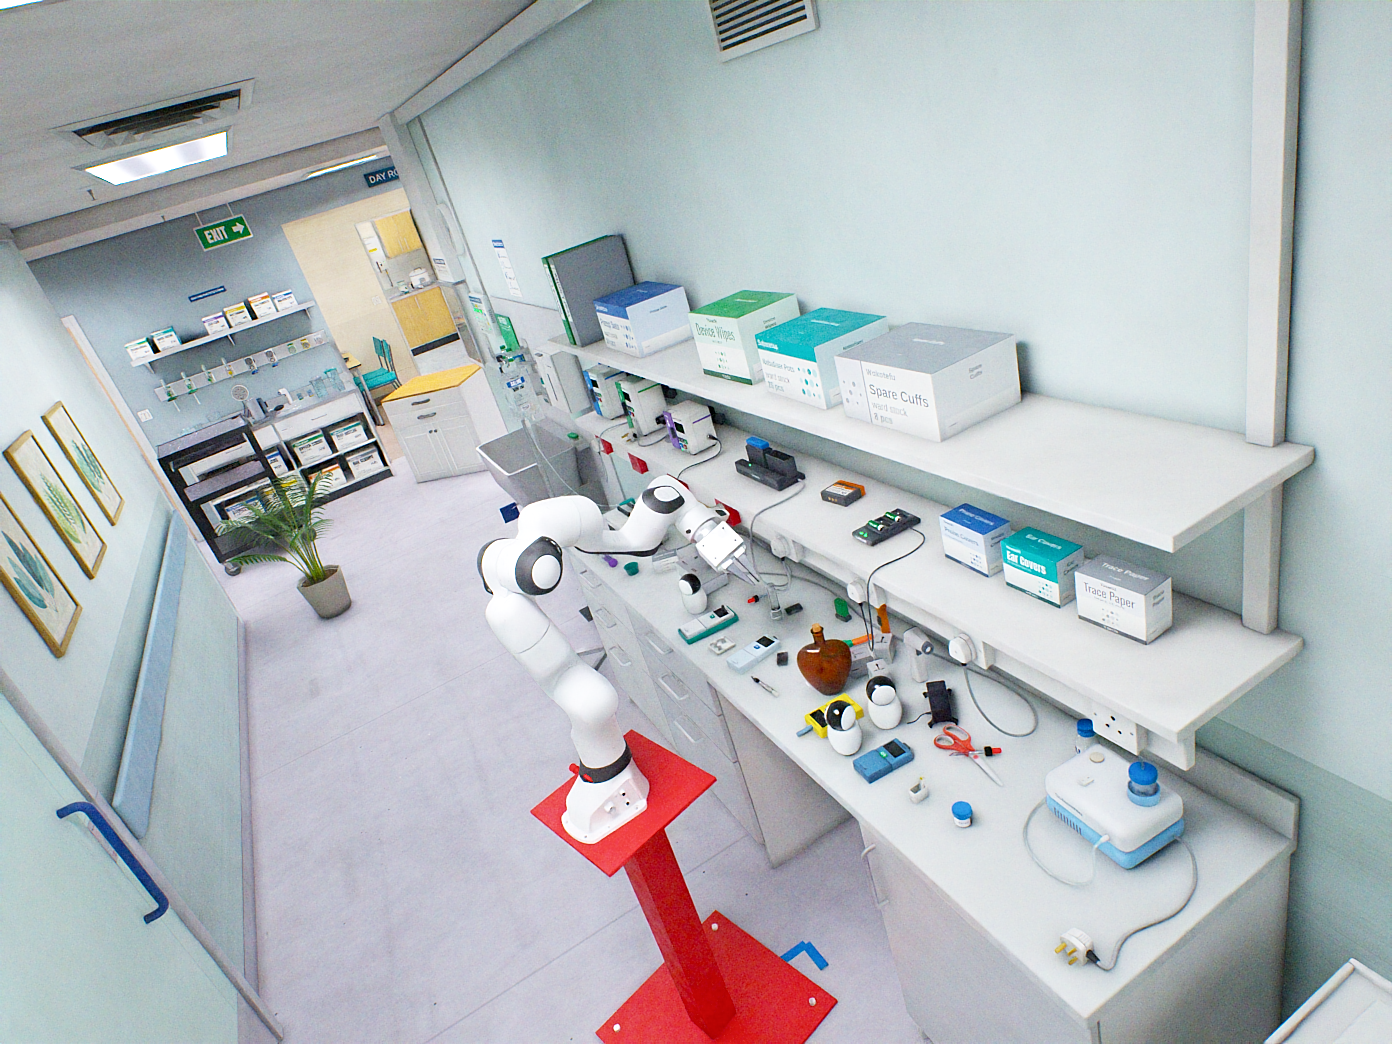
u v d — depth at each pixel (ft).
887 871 6.203
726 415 9.402
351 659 16.493
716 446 8.965
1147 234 4.185
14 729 7.010
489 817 11.465
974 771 6.046
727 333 6.866
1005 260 5.032
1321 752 4.602
